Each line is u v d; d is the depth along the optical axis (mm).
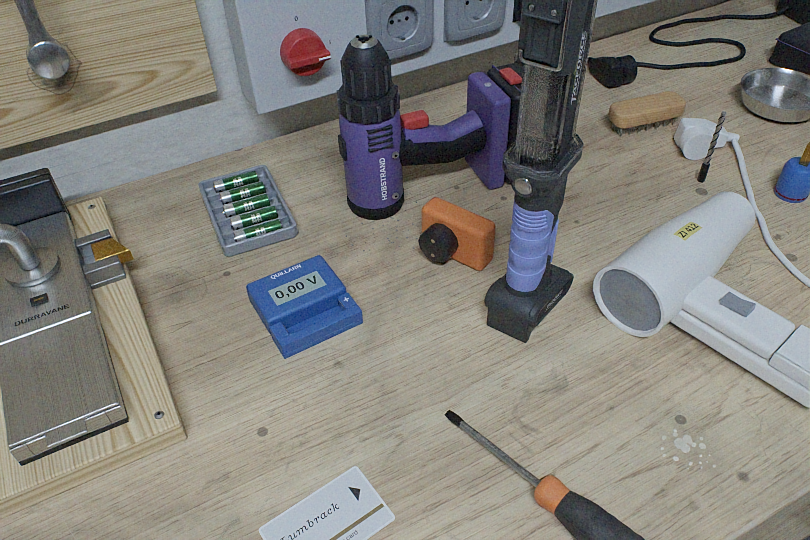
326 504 506
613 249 697
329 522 496
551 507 485
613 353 601
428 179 790
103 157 773
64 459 513
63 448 518
